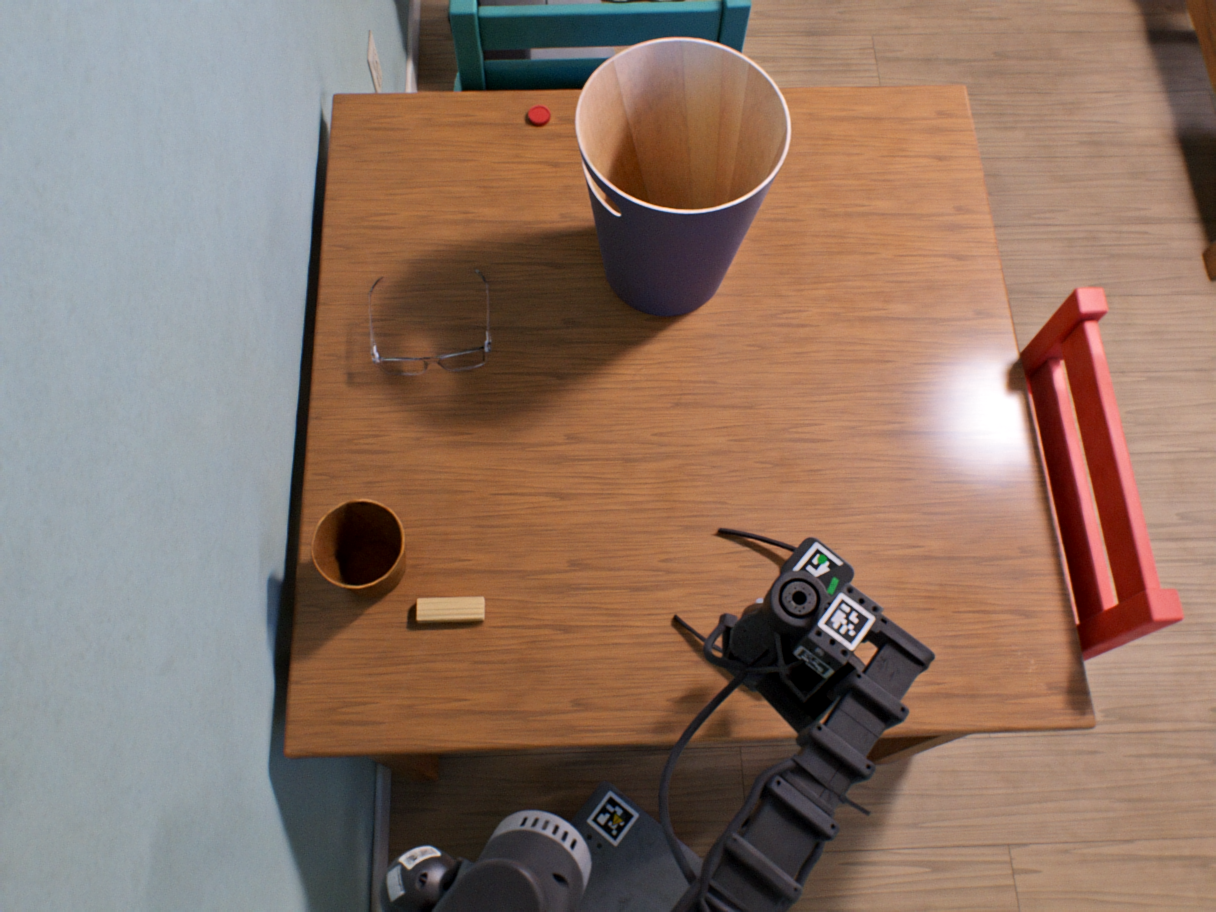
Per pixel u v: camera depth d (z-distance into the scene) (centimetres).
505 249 137.7
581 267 137.0
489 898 47.1
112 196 79.3
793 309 135.4
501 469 126.2
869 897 177.9
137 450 82.6
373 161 142.4
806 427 129.2
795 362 132.5
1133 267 226.1
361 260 136.5
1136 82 245.1
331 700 115.5
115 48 80.5
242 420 109.2
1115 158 236.8
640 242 115.9
